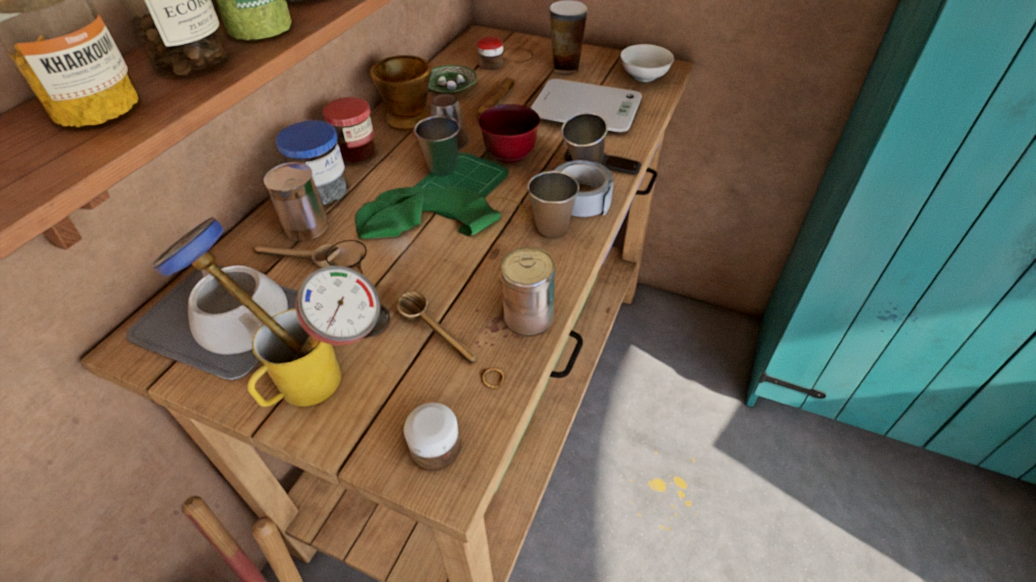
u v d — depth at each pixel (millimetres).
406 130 1235
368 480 694
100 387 876
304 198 943
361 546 1255
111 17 747
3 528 798
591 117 1079
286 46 777
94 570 957
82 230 787
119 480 953
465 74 1382
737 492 1532
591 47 1509
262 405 726
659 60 1400
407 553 1244
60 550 888
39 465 821
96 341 849
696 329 1918
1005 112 938
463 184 1097
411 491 684
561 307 883
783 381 1549
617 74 1404
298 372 711
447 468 704
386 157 1168
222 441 1014
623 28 1482
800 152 1515
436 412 688
